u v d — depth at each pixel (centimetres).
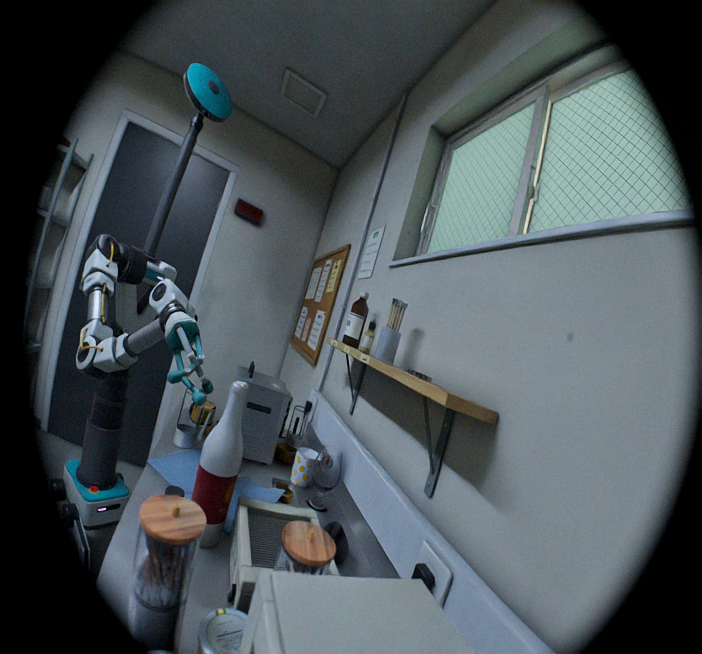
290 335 246.9
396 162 136.5
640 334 35.9
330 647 25.4
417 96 136.1
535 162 73.2
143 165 196.8
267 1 124.7
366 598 33.3
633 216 39.0
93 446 112.7
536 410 47.3
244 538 50.7
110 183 188.8
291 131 224.6
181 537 30.7
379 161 160.4
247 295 231.5
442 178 113.8
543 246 54.3
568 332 45.8
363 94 163.4
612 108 59.2
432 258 86.6
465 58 102.6
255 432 96.4
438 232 107.7
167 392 213.1
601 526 33.9
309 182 244.2
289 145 235.6
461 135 108.9
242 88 193.7
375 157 169.4
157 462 73.5
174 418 101.6
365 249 141.7
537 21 70.1
